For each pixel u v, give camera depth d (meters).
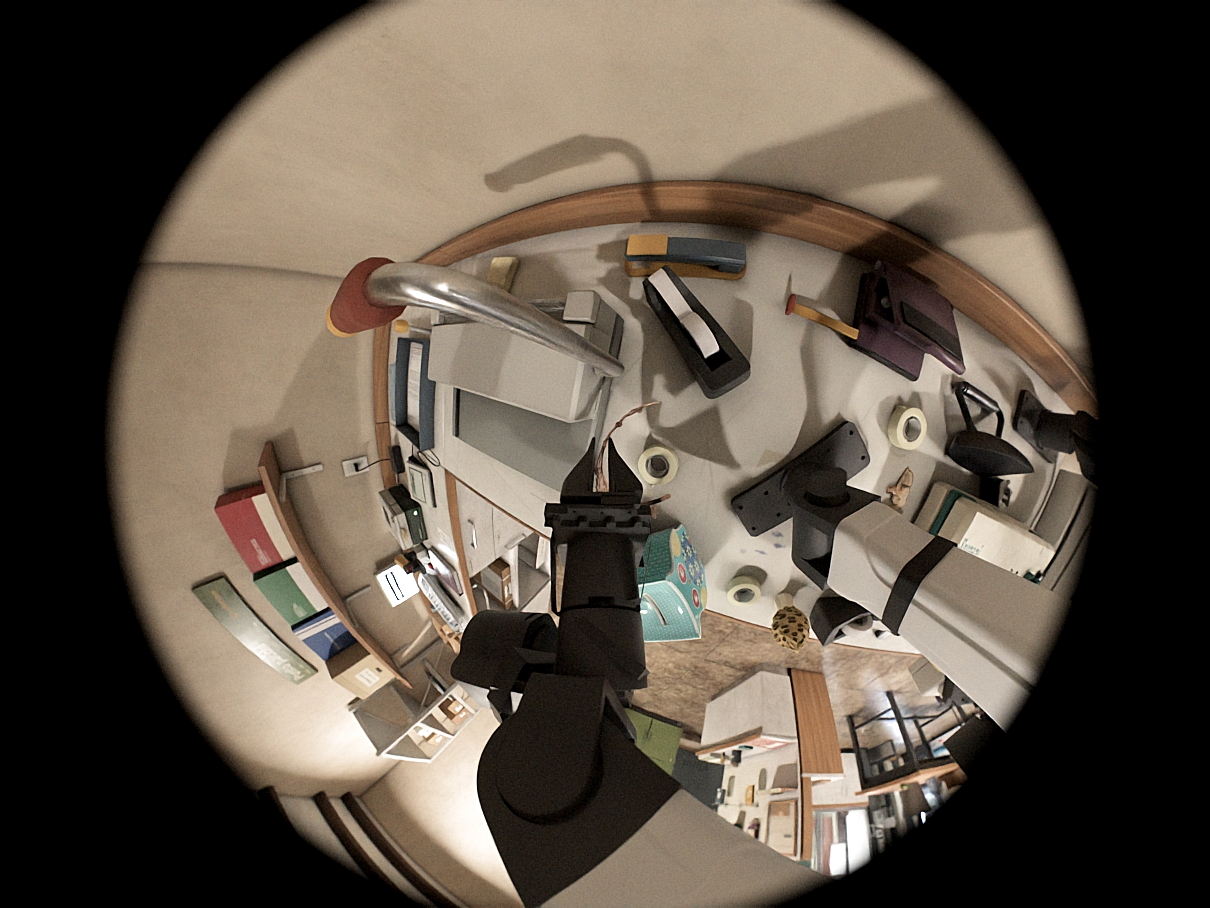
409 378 0.616
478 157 0.140
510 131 0.109
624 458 0.339
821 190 0.097
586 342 0.152
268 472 0.283
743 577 0.283
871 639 0.178
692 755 1.307
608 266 0.289
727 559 0.295
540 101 0.077
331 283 0.406
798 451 0.231
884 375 0.159
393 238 0.290
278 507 0.305
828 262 0.162
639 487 0.170
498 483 0.483
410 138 0.083
